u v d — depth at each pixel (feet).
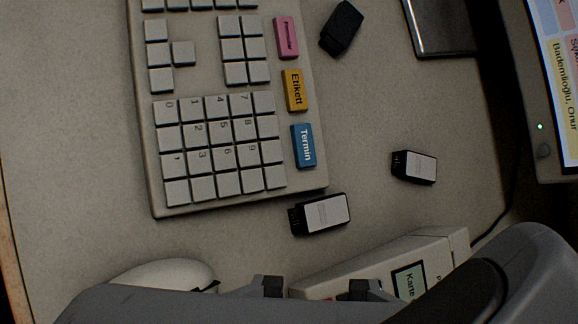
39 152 0.981
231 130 1.156
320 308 0.596
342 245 1.362
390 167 1.465
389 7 1.511
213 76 1.141
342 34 1.353
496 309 0.201
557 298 0.191
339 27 1.349
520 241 0.227
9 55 0.947
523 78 1.423
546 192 1.952
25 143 0.965
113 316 0.552
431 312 0.243
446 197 1.588
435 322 0.232
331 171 1.355
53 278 0.981
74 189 1.018
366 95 1.433
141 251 1.087
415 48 1.535
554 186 1.996
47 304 0.969
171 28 1.100
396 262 1.247
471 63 1.710
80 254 1.016
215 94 1.142
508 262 0.223
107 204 1.054
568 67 1.253
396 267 1.248
